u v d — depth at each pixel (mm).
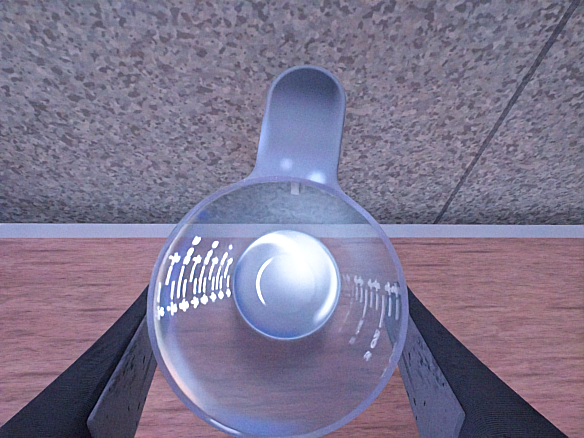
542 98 243
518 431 65
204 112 238
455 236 308
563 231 320
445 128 258
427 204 322
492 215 339
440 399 78
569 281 291
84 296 256
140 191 292
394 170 288
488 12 199
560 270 296
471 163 286
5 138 247
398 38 207
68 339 240
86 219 315
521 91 238
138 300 102
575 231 321
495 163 287
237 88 226
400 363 102
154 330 101
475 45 213
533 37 211
